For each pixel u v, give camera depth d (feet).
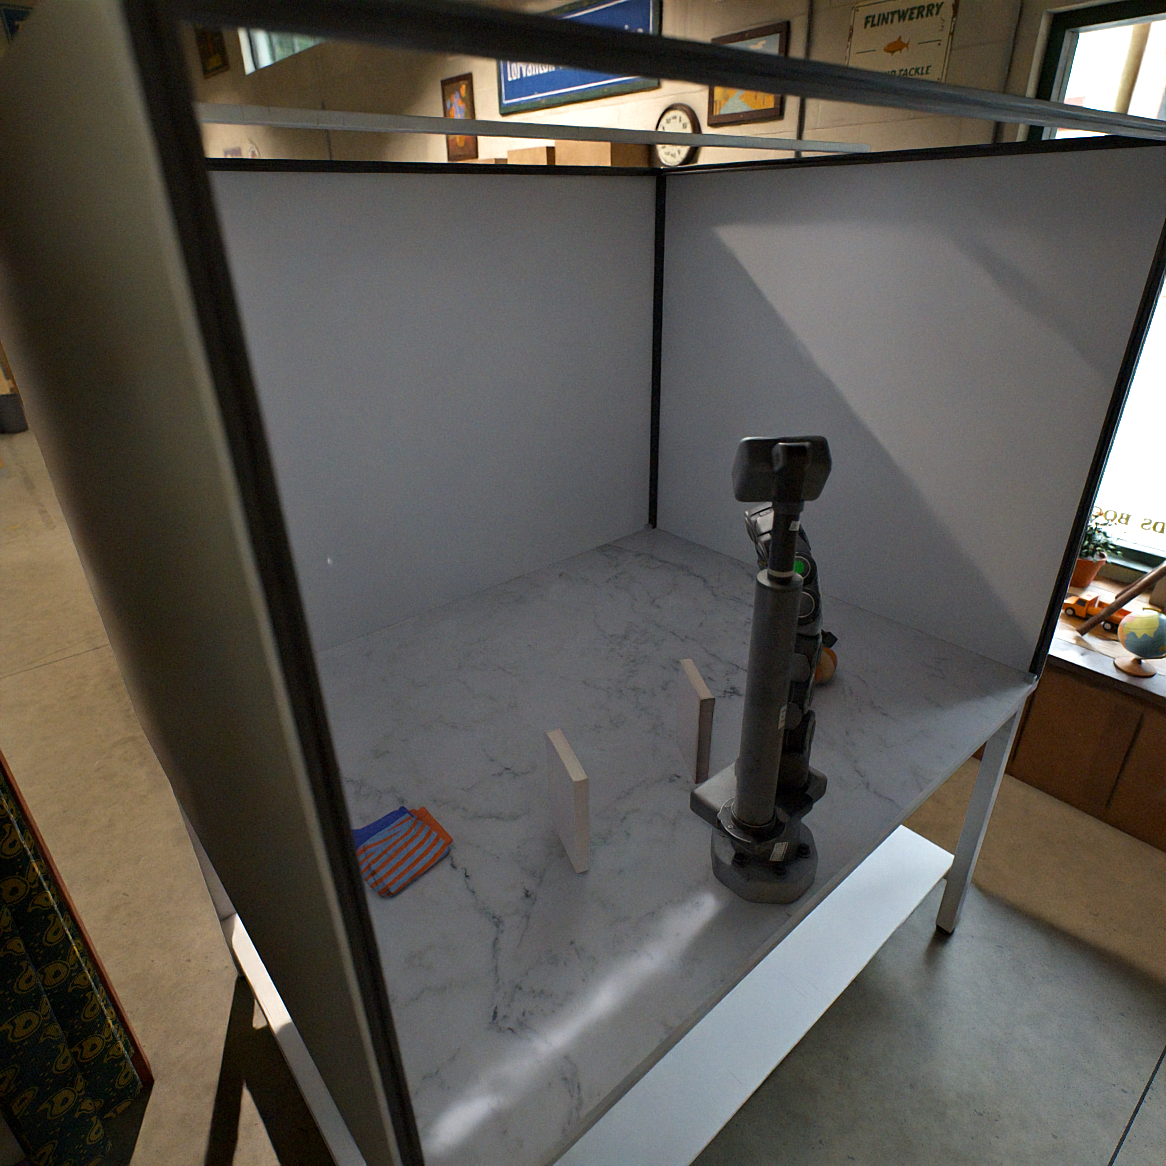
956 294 4.939
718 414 6.802
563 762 3.681
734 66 1.610
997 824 7.590
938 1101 5.267
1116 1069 5.436
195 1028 5.847
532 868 3.864
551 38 1.315
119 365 1.554
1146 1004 5.869
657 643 5.830
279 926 2.458
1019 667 5.390
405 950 3.449
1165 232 3.986
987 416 5.027
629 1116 4.527
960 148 4.602
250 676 1.507
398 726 4.953
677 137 3.955
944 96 2.165
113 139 1.055
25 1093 3.935
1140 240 4.127
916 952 6.315
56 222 1.602
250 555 1.253
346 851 1.610
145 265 1.136
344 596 5.798
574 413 6.722
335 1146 4.413
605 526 7.486
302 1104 5.333
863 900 5.894
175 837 7.653
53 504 16.687
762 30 10.118
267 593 1.295
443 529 6.201
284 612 1.344
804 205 5.556
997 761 5.567
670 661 5.595
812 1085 5.379
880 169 5.063
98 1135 4.377
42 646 11.136
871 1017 5.819
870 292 5.377
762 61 1.638
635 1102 4.598
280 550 1.285
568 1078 2.927
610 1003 3.200
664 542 7.580
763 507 3.841
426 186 5.152
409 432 5.696
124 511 2.217
